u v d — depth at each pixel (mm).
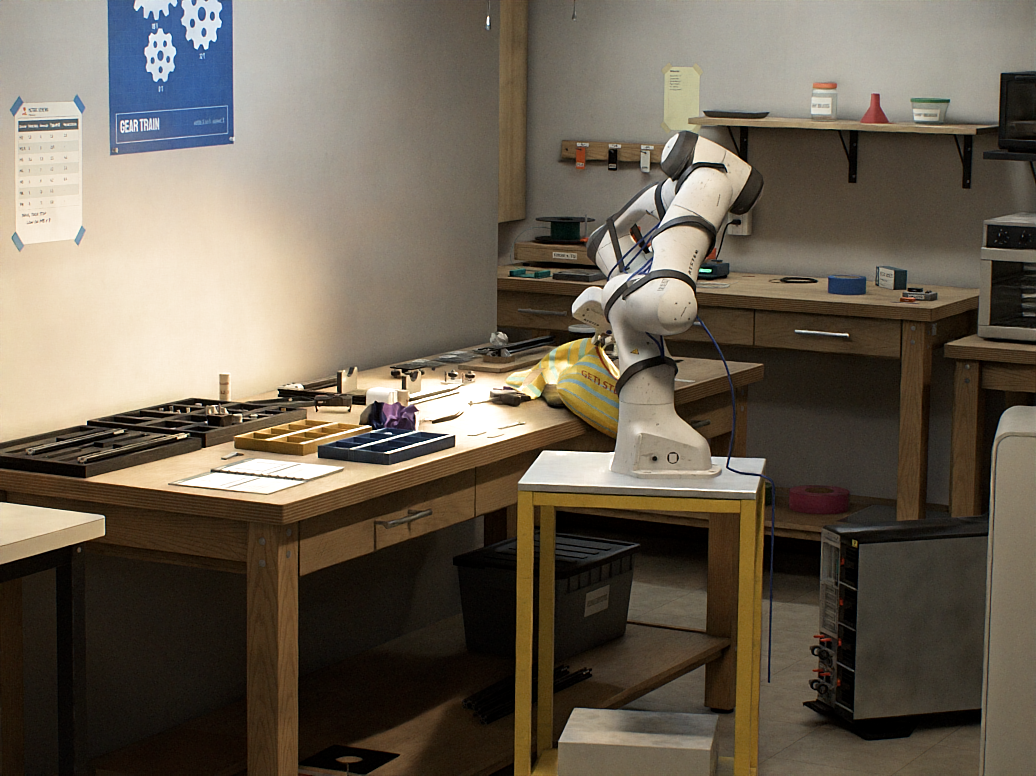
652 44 8848
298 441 5448
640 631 6856
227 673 6186
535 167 9112
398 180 6681
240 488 4997
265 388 6230
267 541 4925
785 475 8808
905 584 6619
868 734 6620
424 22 6731
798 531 8191
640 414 5363
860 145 8543
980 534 6673
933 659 6676
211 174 5970
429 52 6764
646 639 6772
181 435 5387
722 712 6850
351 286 6526
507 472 5675
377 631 6768
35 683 5561
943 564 6647
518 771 5364
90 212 5597
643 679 6379
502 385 6355
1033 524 5822
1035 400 8369
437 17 6785
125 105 5672
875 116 8357
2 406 5395
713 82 8760
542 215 9122
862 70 8509
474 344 7091
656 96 8864
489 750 5769
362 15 6471
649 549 8846
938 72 8390
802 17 8584
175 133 5837
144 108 5731
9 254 5376
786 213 8693
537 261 9049
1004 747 5904
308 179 6320
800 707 6917
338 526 5094
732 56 8717
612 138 8960
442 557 7031
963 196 8400
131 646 5848
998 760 5911
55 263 5508
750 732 5302
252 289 6150
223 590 6144
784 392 8773
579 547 6777
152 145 5767
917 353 7911
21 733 5341
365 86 6509
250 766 5005
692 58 8785
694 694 7031
